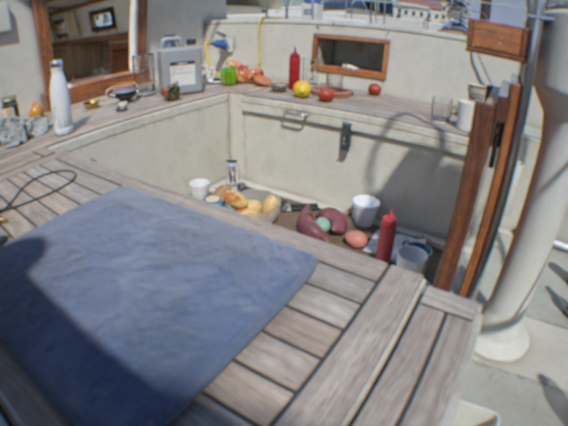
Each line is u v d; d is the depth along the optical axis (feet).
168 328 1.194
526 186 4.471
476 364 2.817
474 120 2.064
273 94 5.428
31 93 4.786
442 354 1.283
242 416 1.074
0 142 3.666
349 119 4.661
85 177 2.680
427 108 5.056
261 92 5.559
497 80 4.875
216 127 5.610
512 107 1.964
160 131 4.712
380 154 4.680
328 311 1.509
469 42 1.956
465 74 5.120
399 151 4.523
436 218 4.582
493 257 4.233
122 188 2.205
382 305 1.537
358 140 4.771
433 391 1.136
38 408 0.987
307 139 5.182
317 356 1.304
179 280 1.401
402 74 5.664
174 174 5.152
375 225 4.884
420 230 4.771
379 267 1.774
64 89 3.516
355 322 1.451
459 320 1.439
